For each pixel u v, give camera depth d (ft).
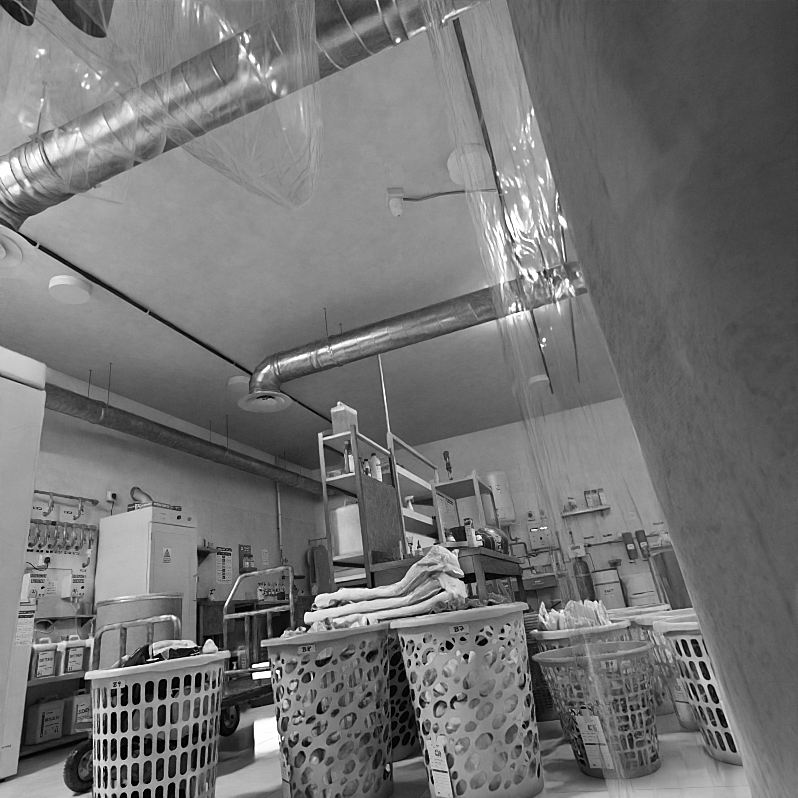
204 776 5.560
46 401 13.859
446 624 5.476
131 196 10.215
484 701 5.240
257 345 16.130
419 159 10.307
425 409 23.210
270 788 6.657
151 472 18.491
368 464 14.044
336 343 14.310
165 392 18.278
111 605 11.778
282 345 16.332
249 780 7.160
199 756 5.550
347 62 6.796
